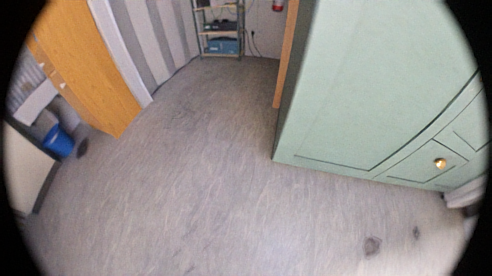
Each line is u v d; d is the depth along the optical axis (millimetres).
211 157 669
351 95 235
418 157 274
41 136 452
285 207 529
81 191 492
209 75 1158
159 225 467
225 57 1426
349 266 349
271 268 387
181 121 816
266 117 830
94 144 710
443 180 286
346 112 274
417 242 307
